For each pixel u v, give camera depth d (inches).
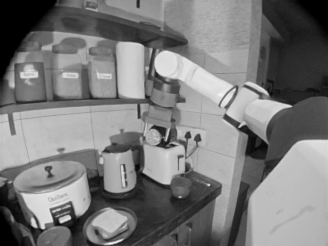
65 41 24.80
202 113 35.16
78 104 21.35
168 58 16.95
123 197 28.12
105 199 28.01
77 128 30.10
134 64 26.50
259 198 4.57
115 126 35.67
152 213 25.30
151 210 25.96
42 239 15.95
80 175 22.12
